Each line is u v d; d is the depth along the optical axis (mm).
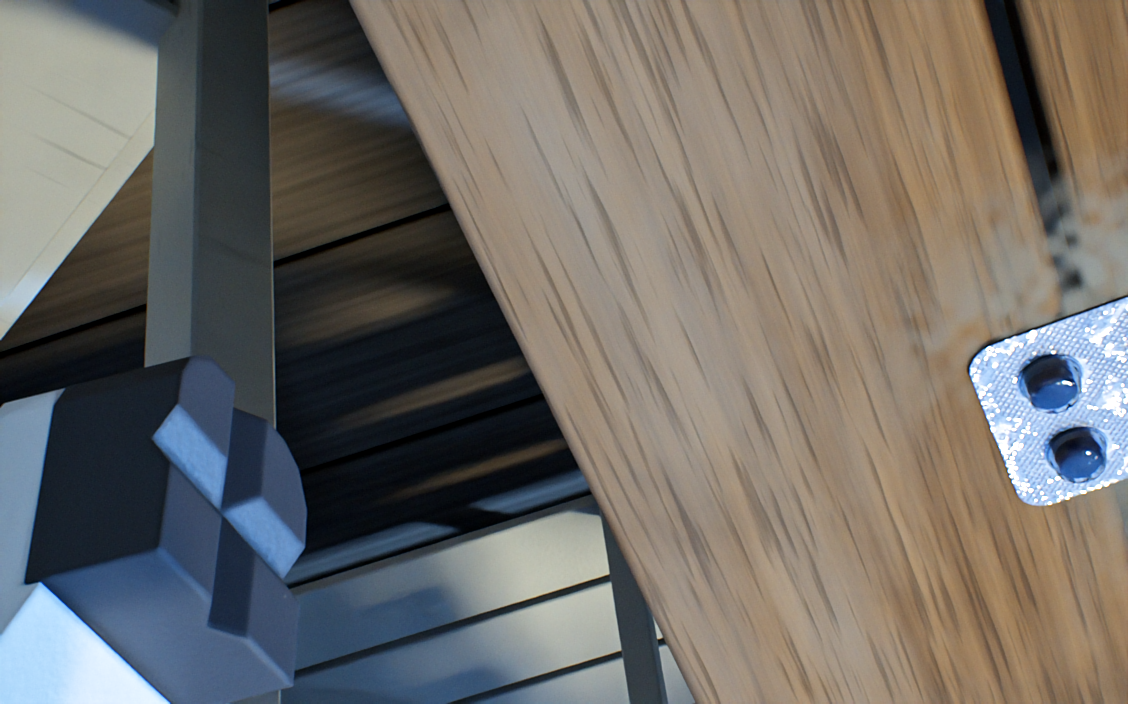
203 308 808
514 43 350
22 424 157
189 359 156
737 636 443
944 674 458
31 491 152
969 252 387
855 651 450
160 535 146
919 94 364
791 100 362
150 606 150
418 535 1485
